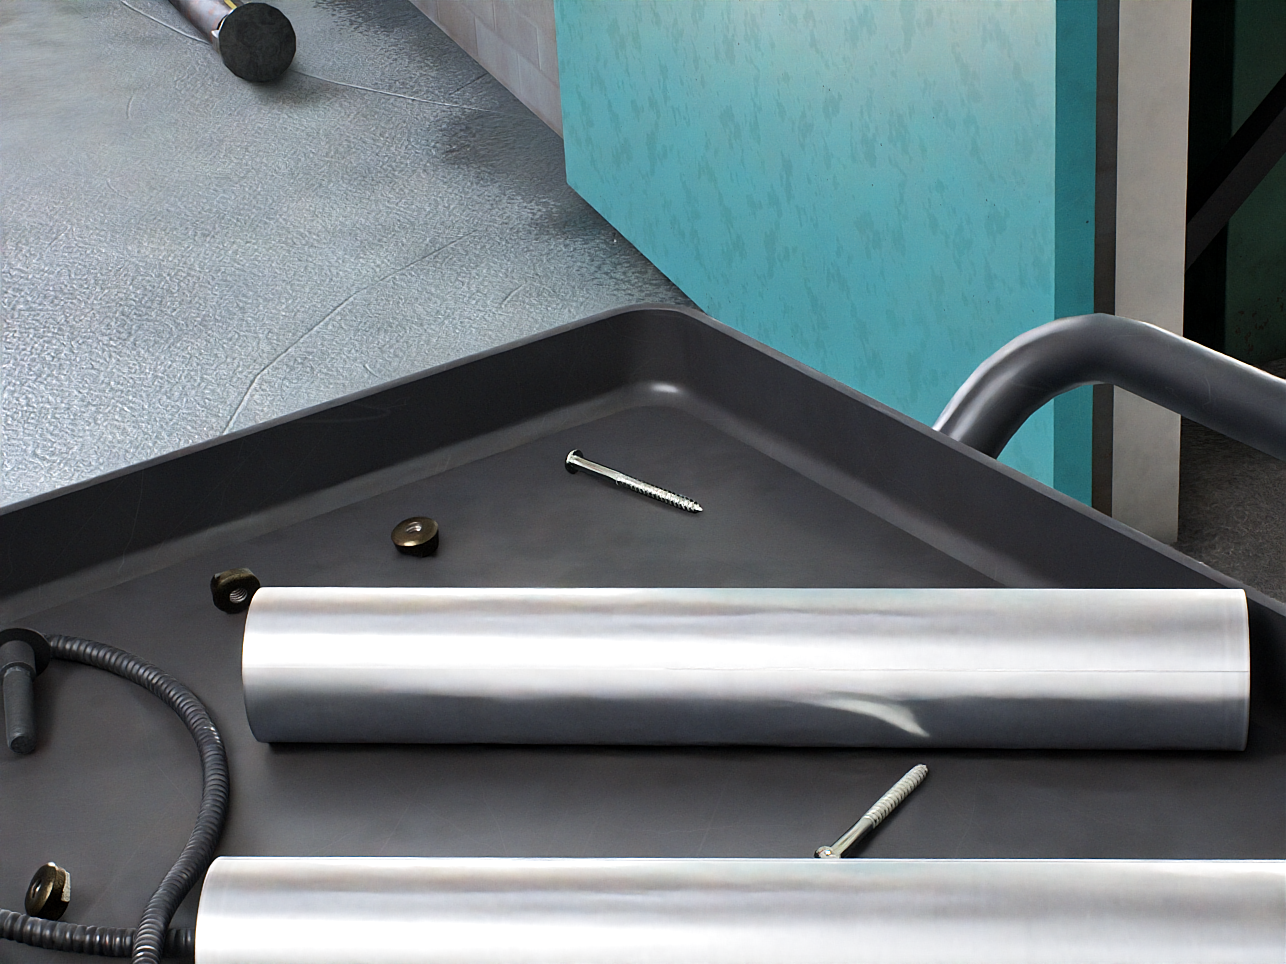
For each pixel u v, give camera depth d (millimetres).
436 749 756
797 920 610
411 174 4042
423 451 903
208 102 4372
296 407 3372
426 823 725
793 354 3261
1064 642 716
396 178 4032
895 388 3003
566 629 733
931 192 2817
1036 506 803
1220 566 2902
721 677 725
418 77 4419
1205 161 3246
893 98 2855
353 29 4653
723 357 914
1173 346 937
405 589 752
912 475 848
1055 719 718
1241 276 3262
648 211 3636
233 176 4077
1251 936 598
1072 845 699
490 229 3838
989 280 2734
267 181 4051
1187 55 2727
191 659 806
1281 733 738
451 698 735
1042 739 724
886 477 859
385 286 3684
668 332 933
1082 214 2587
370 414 886
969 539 833
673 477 889
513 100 4297
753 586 824
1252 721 745
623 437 916
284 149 4165
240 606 826
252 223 3909
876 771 734
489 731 740
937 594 731
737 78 3247
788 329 3260
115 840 726
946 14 2702
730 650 725
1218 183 3070
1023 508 808
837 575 827
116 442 3315
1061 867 616
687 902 615
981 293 2757
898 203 2897
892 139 2878
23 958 683
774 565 835
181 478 856
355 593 750
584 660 729
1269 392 904
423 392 895
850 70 2941
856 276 3040
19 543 832
